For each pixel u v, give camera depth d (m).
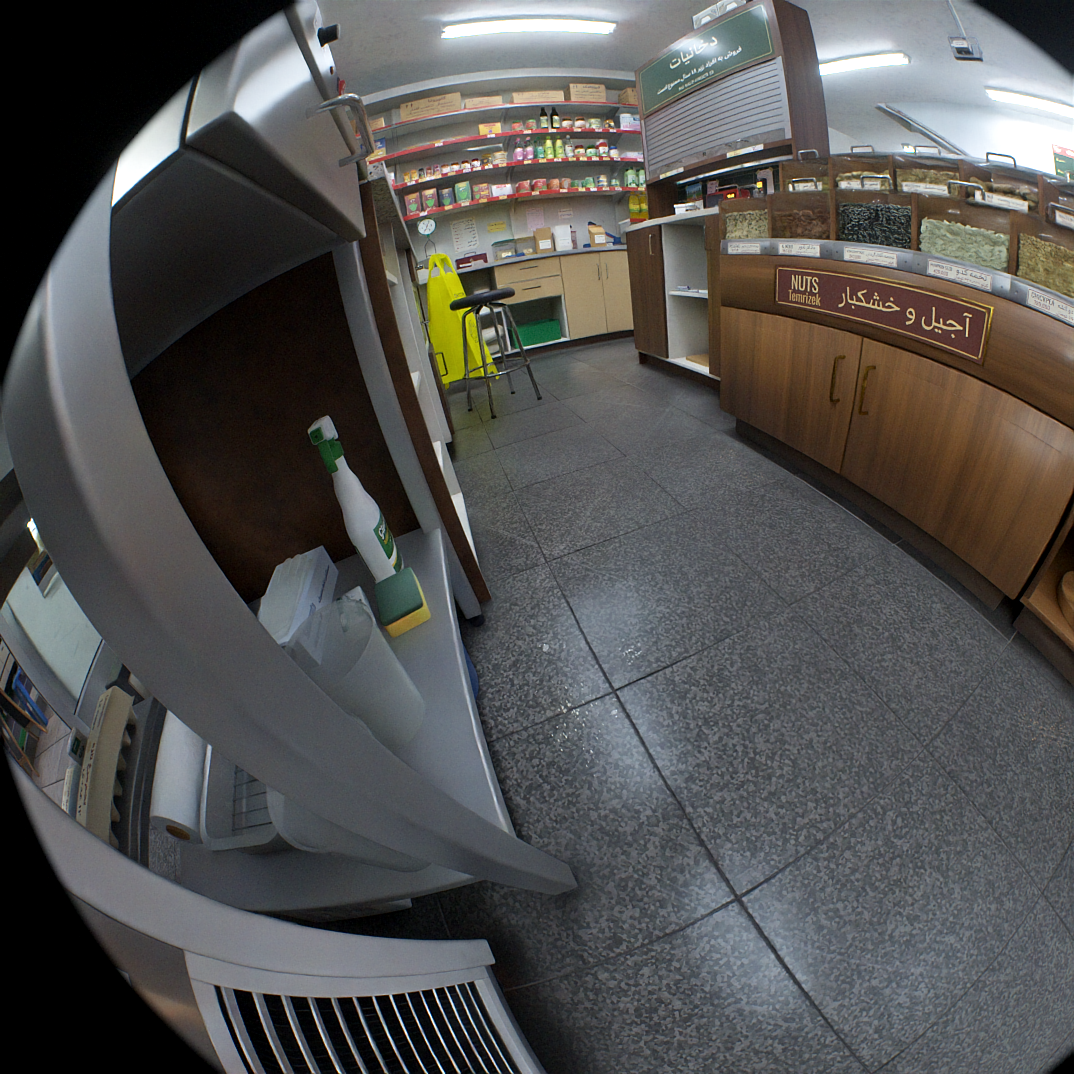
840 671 0.670
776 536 0.977
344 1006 0.110
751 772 0.554
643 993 0.313
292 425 0.479
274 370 0.412
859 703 0.615
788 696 0.647
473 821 0.221
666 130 1.264
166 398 0.300
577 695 0.688
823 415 0.977
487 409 1.960
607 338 3.174
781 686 0.664
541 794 0.550
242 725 0.076
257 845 0.192
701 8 0.674
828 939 0.336
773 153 1.030
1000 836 0.362
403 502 0.662
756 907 0.395
